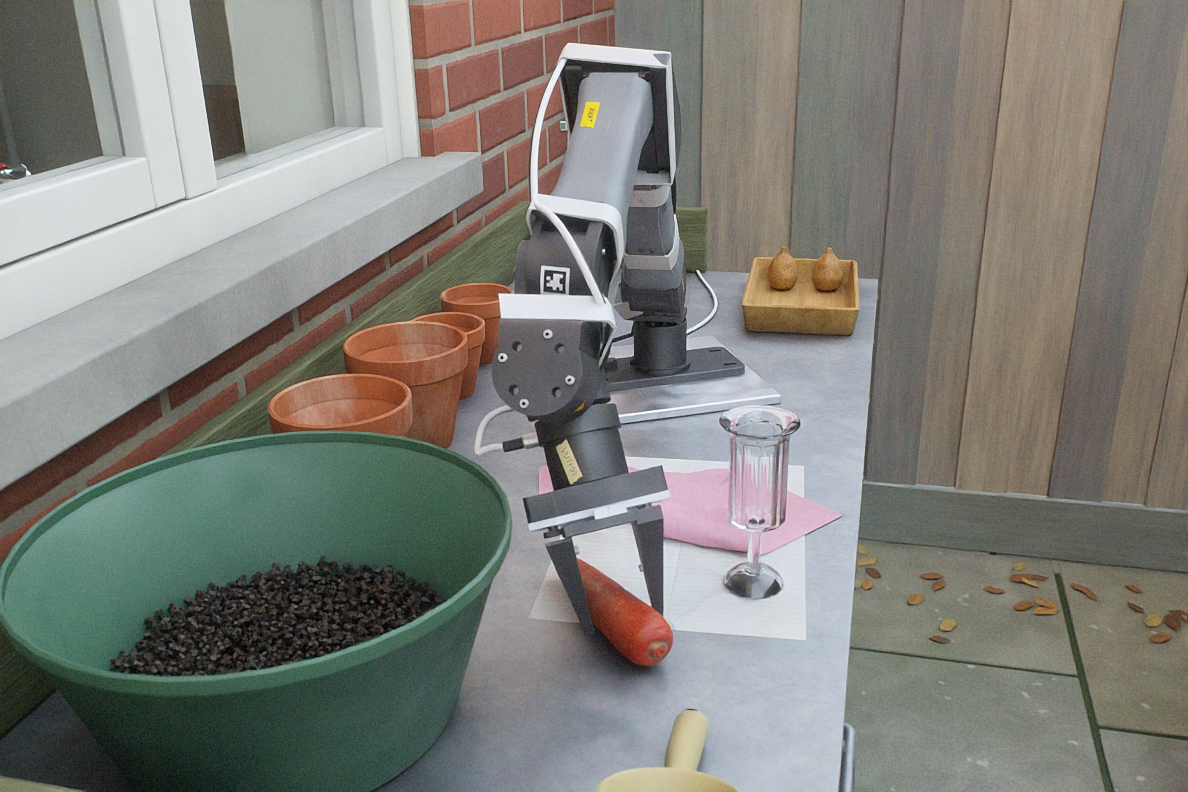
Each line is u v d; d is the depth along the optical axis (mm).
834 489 1045
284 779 636
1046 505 2518
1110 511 2486
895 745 1991
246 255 1007
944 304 2416
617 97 900
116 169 912
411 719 668
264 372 1083
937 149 2290
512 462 1115
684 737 667
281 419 940
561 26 1951
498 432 1183
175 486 815
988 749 1977
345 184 1301
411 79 1409
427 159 1432
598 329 768
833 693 765
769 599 875
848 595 878
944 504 2578
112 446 873
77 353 772
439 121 1455
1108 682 2145
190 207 1013
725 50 2319
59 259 857
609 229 823
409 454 834
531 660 808
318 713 608
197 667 746
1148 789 1878
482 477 781
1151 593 2427
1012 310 2376
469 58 1541
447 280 1445
